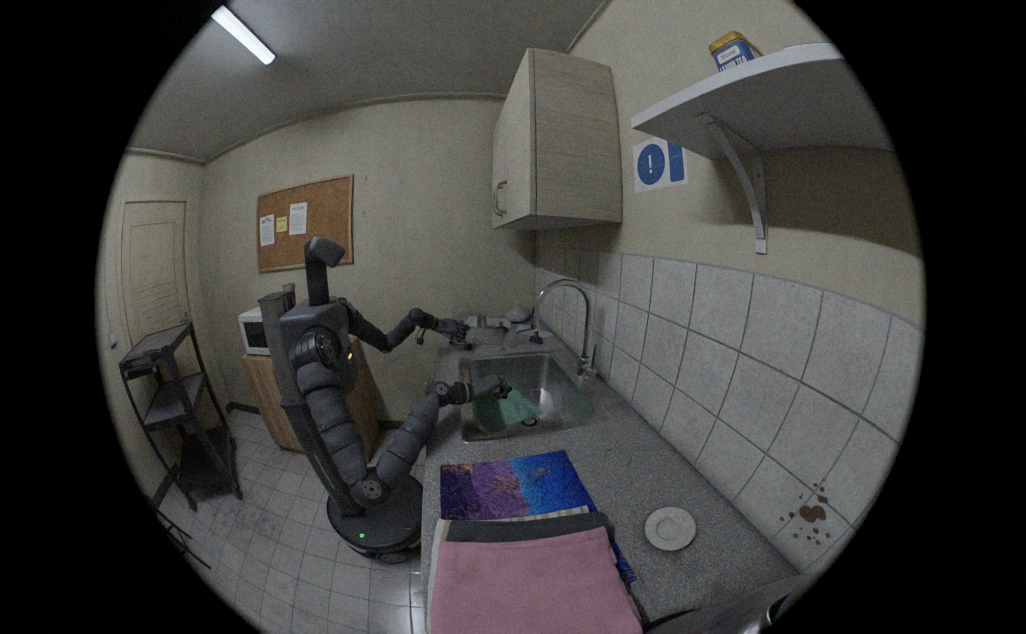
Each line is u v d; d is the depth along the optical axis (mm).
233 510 500
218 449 743
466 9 563
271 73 523
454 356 1087
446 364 1010
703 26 205
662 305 587
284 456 1173
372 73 927
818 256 186
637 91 530
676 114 250
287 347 524
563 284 803
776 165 228
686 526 272
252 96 599
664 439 543
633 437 572
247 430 1241
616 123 661
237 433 1147
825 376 164
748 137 228
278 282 1353
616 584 194
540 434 612
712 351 426
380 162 1348
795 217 220
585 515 343
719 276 406
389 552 675
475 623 142
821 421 151
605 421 647
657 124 298
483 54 926
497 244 1620
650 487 403
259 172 1116
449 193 1488
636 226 677
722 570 145
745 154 288
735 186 335
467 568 243
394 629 319
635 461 488
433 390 621
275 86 649
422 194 1456
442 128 1373
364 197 1381
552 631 127
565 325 1227
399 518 809
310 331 524
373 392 1675
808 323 209
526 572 242
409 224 1483
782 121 139
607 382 856
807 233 201
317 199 1293
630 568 229
